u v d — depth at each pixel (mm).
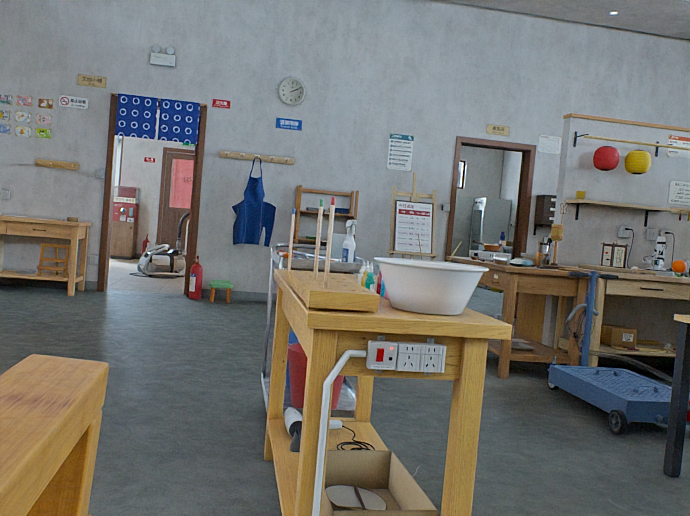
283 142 7333
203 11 7098
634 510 2352
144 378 3592
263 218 7327
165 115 7026
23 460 181
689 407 3280
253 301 7369
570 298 5076
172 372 3782
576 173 5024
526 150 7904
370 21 7430
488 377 4405
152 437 2671
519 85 7793
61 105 6892
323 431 1413
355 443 2314
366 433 2438
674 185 5174
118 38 6959
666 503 2445
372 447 2280
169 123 7037
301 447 1453
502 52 7732
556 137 7915
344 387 3283
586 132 5020
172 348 4447
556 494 2439
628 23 7665
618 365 5183
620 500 2435
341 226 7507
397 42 7500
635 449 3082
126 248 11692
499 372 4424
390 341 1465
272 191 7343
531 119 7845
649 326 5213
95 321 5222
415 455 2731
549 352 4641
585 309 4213
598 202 4864
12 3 6755
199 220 7218
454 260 5363
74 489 282
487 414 3471
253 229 7256
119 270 9617
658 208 4956
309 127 7376
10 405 222
